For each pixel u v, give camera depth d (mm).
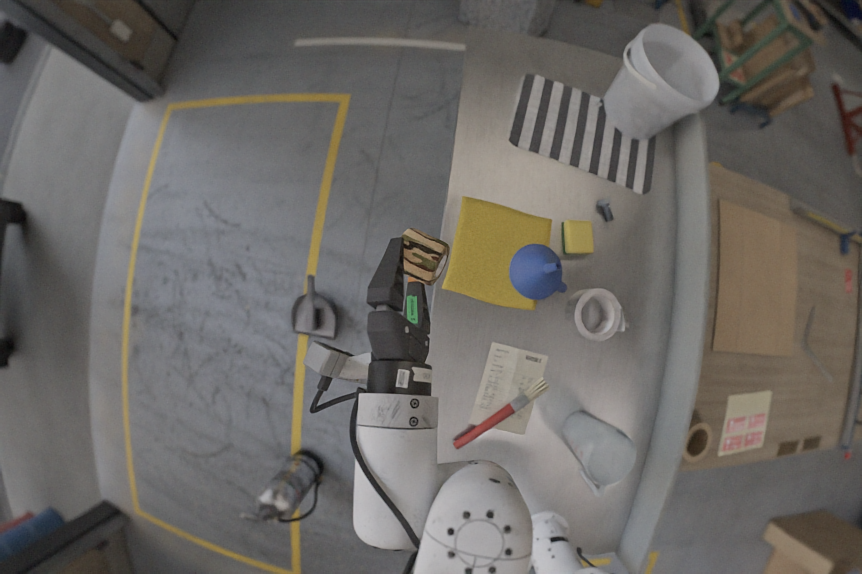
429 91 1517
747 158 1501
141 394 1464
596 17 1537
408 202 1495
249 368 1469
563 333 625
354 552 1430
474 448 617
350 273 1484
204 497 1441
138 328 1479
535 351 624
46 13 614
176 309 1482
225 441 1455
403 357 269
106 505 1397
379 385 262
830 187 1495
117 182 1514
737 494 1422
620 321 588
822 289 674
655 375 620
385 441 235
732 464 657
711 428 663
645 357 622
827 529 1132
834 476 1406
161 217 1502
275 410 1461
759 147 1505
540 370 622
